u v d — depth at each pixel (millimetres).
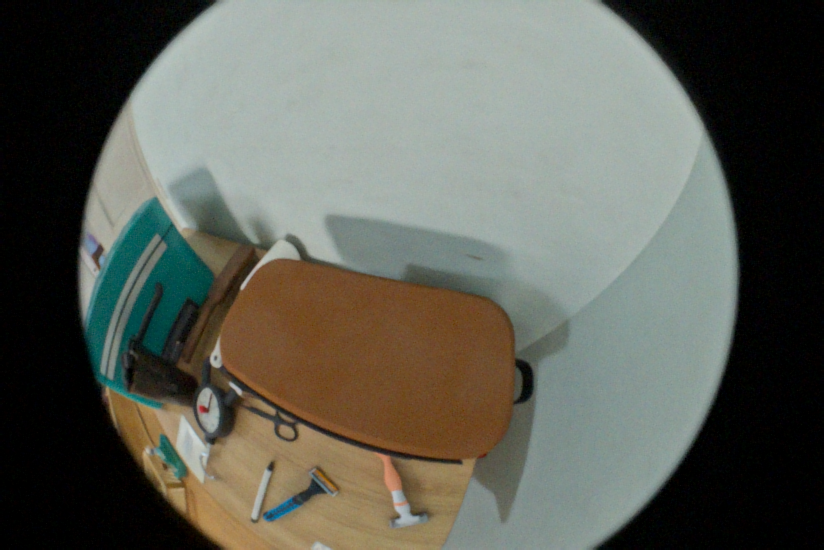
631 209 102
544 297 243
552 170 120
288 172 191
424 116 121
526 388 129
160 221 129
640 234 111
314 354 110
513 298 266
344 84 106
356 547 63
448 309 131
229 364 96
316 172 185
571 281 203
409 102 114
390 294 138
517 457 232
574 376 202
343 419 88
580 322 229
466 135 124
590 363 179
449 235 211
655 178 64
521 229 176
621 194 99
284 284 140
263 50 66
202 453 85
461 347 115
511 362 108
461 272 254
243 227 319
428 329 123
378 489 128
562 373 233
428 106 113
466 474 139
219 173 206
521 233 179
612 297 169
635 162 71
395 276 303
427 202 186
